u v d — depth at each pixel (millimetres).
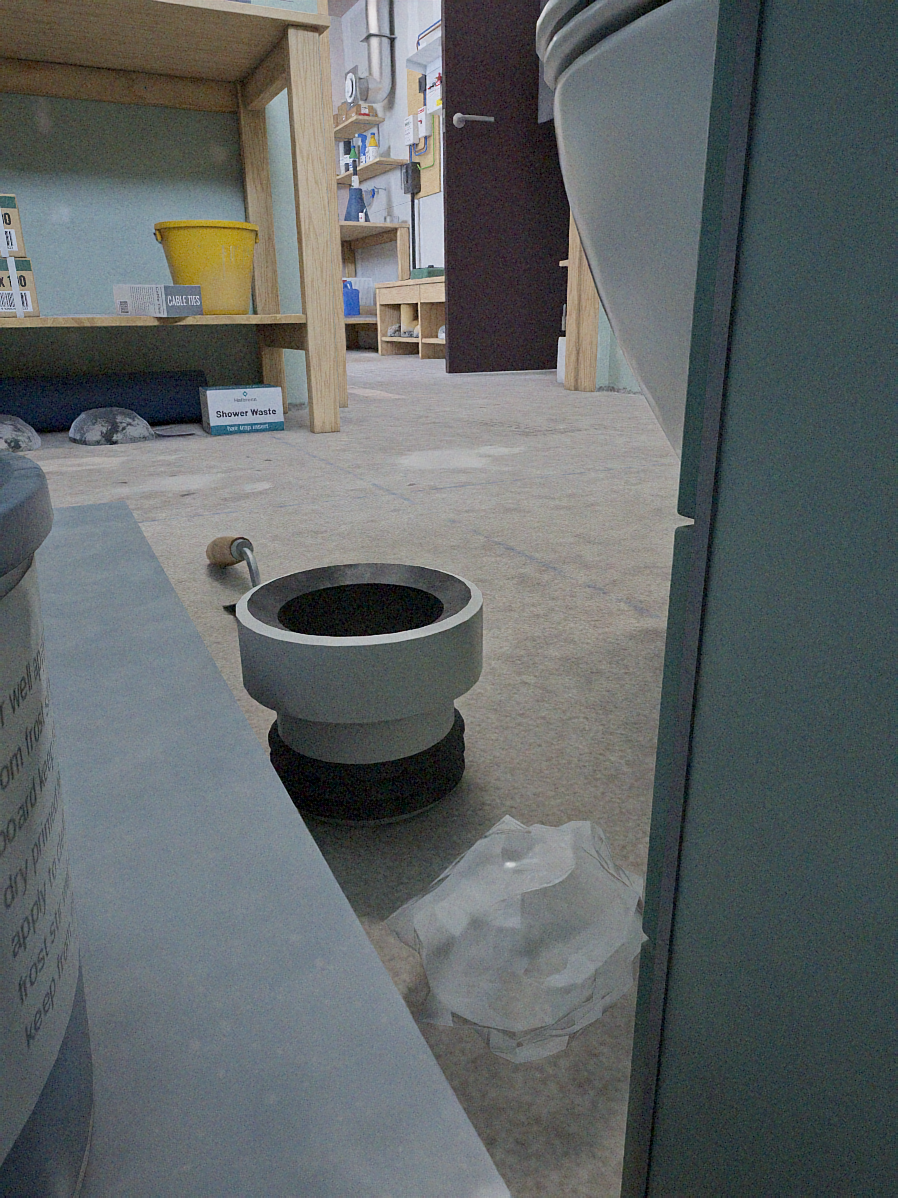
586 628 689
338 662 377
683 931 178
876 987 133
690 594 157
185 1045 195
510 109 3344
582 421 2012
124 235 2008
